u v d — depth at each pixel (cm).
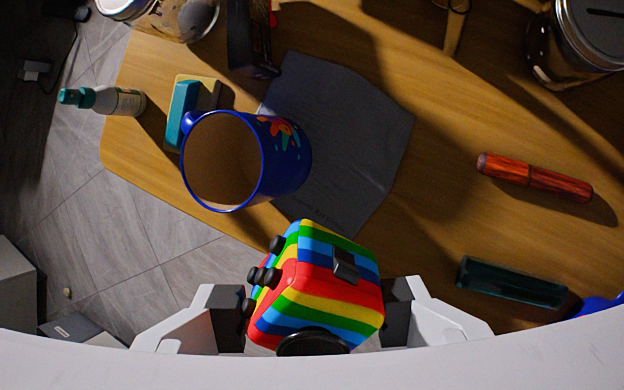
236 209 29.4
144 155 44.3
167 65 41.9
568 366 6.0
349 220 37.4
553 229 31.6
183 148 30.7
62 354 7.0
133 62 43.4
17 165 165.9
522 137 31.6
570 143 30.1
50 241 161.5
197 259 133.0
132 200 139.4
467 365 6.7
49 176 156.0
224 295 11.5
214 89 39.1
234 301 11.2
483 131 32.8
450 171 34.2
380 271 37.3
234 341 11.2
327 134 37.2
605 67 18.5
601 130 28.8
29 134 159.3
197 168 32.8
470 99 32.8
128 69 43.8
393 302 10.8
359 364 7.2
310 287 9.7
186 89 37.6
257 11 33.0
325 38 36.1
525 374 6.1
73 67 143.8
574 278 31.2
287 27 37.1
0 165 173.1
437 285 35.7
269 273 10.3
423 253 35.8
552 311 32.3
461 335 8.8
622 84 27.3
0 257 148.0
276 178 30.6
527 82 30.8
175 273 137.0
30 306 157.9
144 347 8.7
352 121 35.9
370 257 12.2
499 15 30.6
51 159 154.3
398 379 6.6
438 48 33.0
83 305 158.8
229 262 129.0
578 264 31.0
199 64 40.6
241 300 12.0
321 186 37.9
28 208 165.7
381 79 35.0
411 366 6.9
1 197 175.9
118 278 147.5
